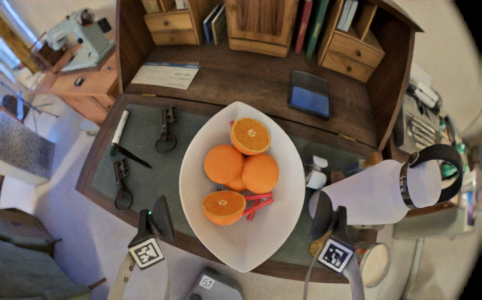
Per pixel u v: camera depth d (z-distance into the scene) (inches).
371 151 11.82
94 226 43.12
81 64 23.00
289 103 14.15
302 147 13.15
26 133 42.30
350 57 12.90
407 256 22.71
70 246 41.32
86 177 15.32
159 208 4.56
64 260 39.46
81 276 37.03
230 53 18.43
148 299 33.64
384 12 7.34
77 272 37.61
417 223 19.15
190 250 11.66
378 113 11.96
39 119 72.17
